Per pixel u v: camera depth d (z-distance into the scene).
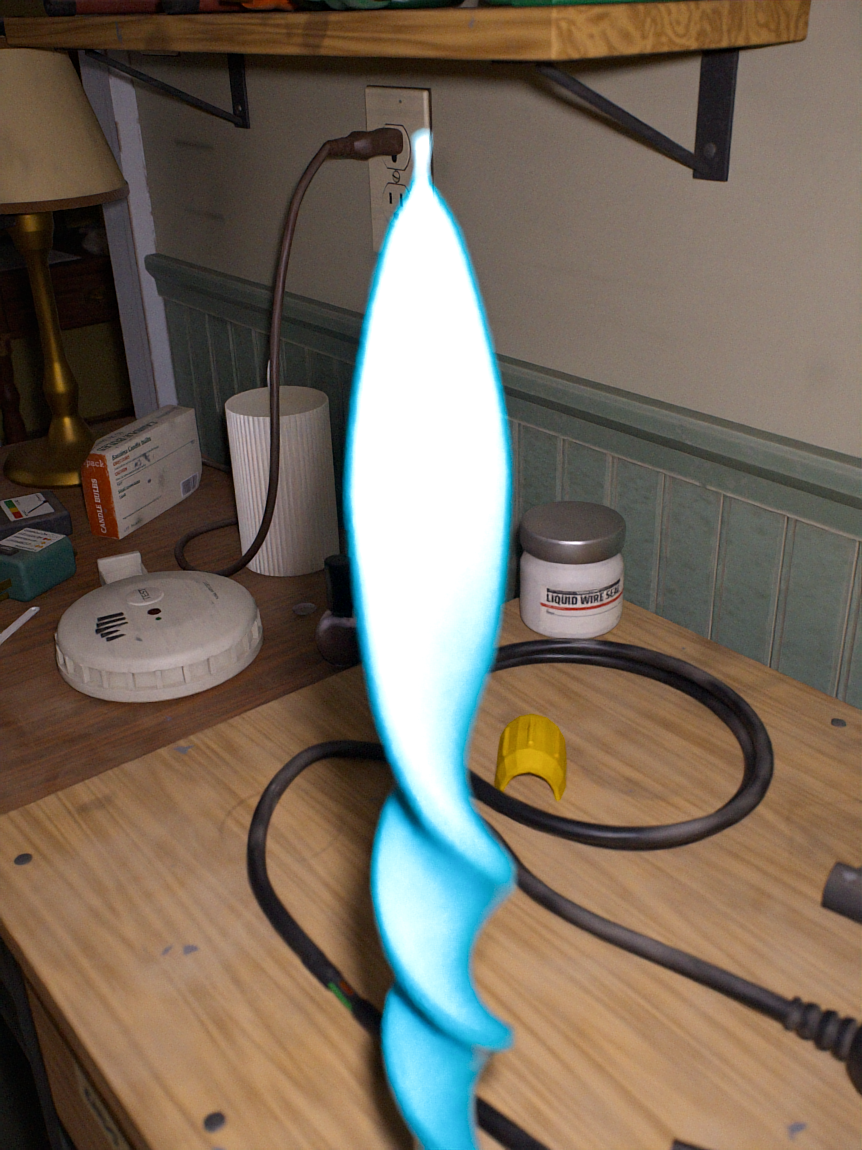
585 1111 0.377
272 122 0.921
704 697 0.585
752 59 0.571
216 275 1.048
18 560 0.809
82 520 0.956
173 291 1.136
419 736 0.229
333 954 0.442
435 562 0.220
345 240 0.891
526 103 0.699
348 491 0.212
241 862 0.491
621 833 0.479
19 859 0.497
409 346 0.201
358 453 0.208
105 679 0.690
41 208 0.899
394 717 0.226
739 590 0.679
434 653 0.227
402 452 0.208
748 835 0.498
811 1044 0.399
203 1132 0.374
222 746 0.569
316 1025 0.411
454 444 0.212
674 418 0.662
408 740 0.228
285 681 0.717
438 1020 0.263
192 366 1.167
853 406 0.585
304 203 0.920
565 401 0.727
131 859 0.495
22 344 2.685
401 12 0.514
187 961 0.441
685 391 0.668
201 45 0.653
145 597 0.740
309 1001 0.421
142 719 0.683
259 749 0.565
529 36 0.459
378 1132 0.372
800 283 0.587
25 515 0.912
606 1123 0.373
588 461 0.747
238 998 0.424
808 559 0.633
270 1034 0.408
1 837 0.511
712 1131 0.369
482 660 0.240
